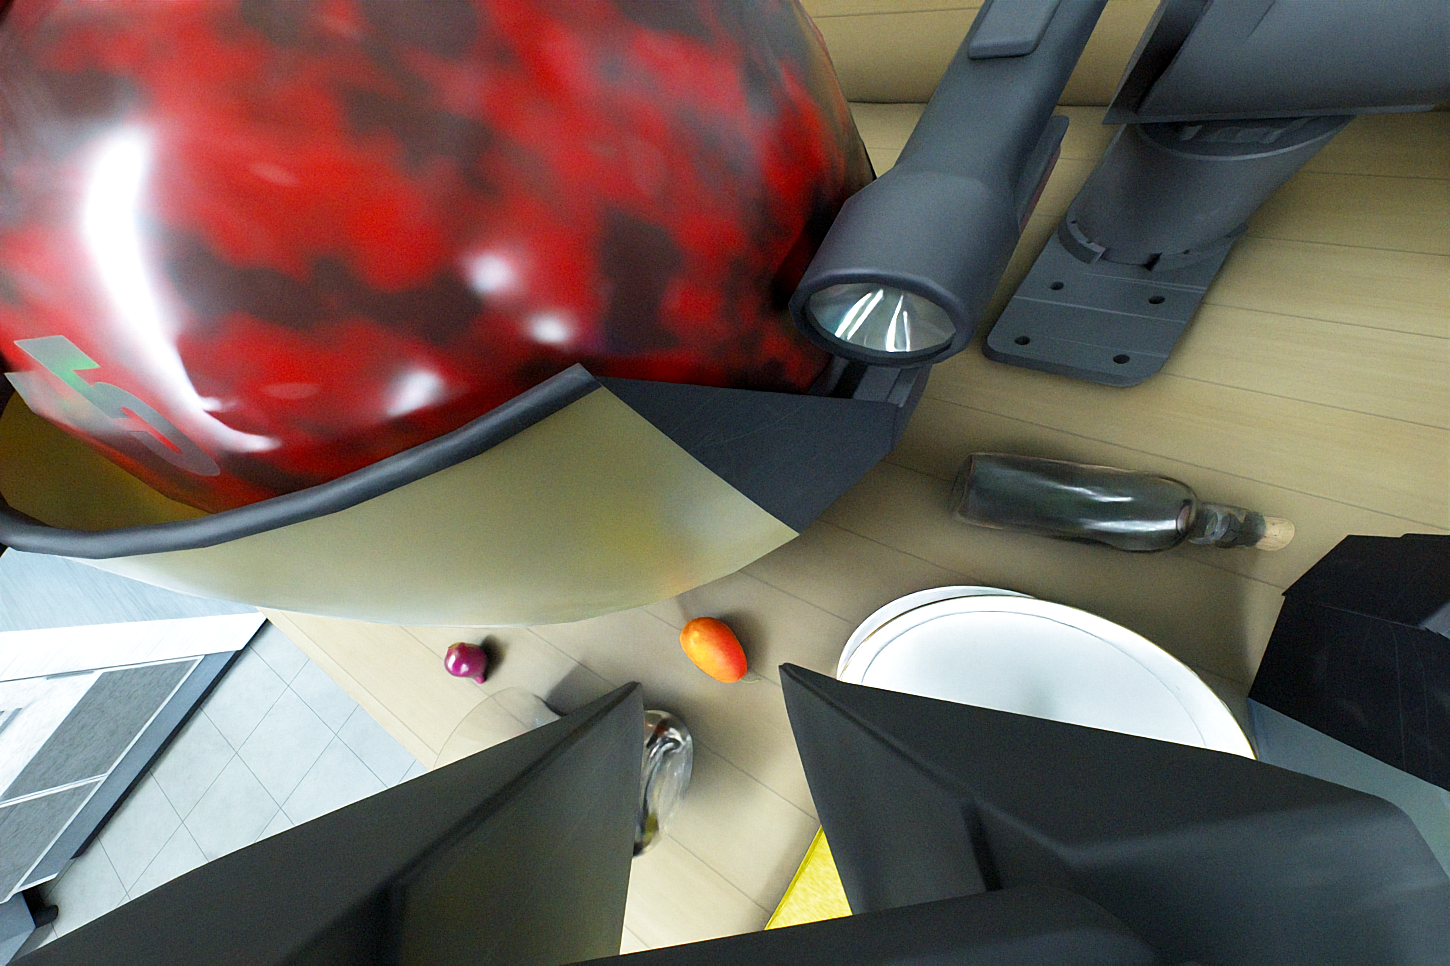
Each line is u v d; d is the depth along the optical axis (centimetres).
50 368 5.8
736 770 19.4
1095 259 20.4
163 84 5.4
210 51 5.4
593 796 5.7
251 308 6.2
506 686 23.7
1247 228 18.5
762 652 20.6
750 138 8.2
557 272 7.1
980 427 20.9
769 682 20.1
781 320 10.3
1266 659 15.4
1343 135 20.3
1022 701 11.6
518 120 6.2
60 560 131.2
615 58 6.5
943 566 19.6
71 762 124.7
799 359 11.5
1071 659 12.2
